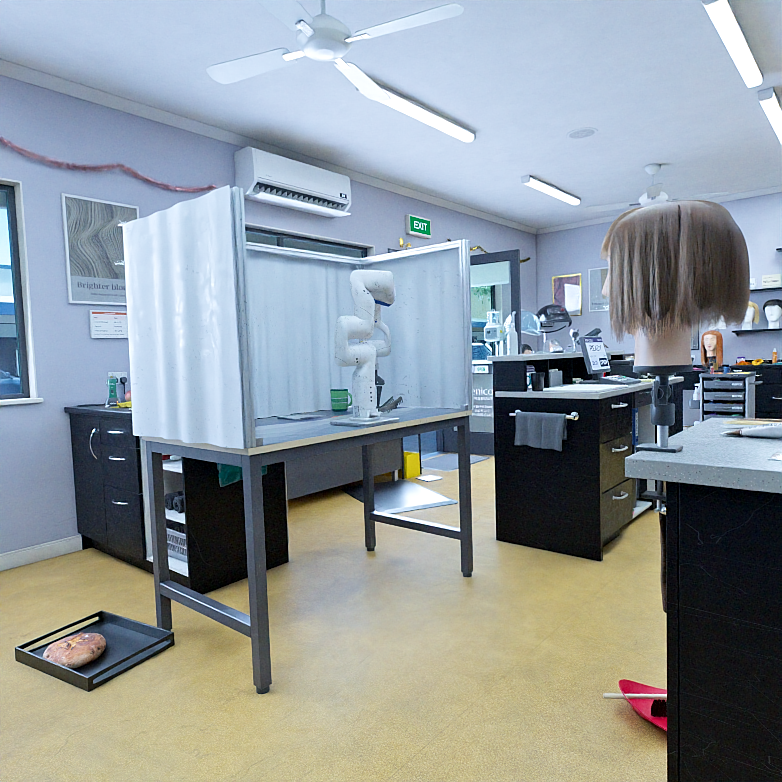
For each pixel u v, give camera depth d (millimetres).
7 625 2451
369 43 3004
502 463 3272
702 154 4945
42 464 3266
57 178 3301
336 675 1979
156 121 3743
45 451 3276
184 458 2623
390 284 2301
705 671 934
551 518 3102
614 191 6022
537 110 3917
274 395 2787
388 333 2522
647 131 4370
